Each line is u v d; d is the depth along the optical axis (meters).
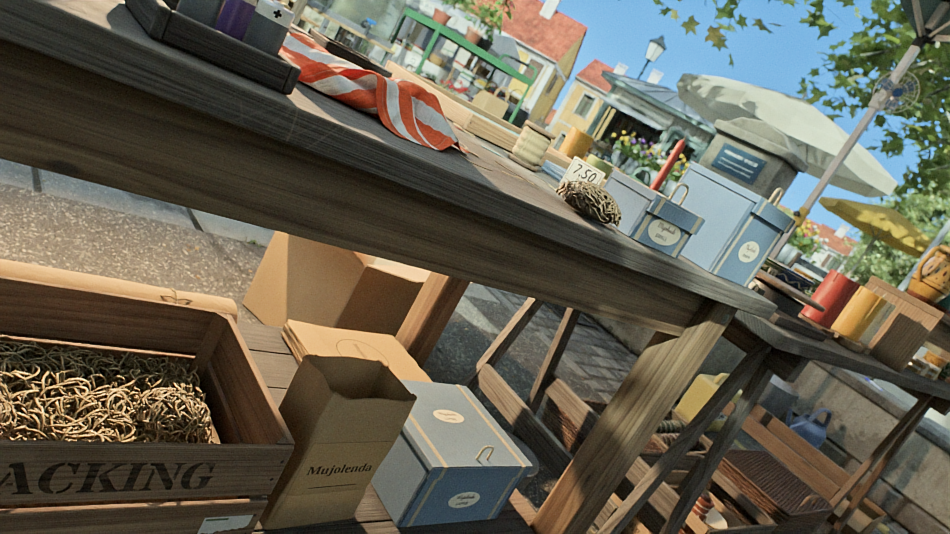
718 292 0.928
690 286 0.878
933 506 3.226
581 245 0.710
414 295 1.959
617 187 0.861
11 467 0.588
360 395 0.983
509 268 0.754
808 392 3.730
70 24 0.367
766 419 2.848
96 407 0.766
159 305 0.901
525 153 0.982
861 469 2.336
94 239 1.812
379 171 0.525
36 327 0.826
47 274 0.974
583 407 1.809
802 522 2.118
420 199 0.635
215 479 0.727
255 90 0.442
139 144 0.473
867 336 1.617
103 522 0.674
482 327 2.785
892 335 1.665
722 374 2.965
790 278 2.320
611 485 1.140
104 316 0.867
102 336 0.879
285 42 0.678
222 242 2.223
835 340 1.521
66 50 0.372
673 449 1.344
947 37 2.662
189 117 0.483
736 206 0.951
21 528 0.625
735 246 0.967
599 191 0.766
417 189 0.555
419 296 1.547
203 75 0.418
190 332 0.948
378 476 1.054
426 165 0.547
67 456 0.614
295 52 0.664
